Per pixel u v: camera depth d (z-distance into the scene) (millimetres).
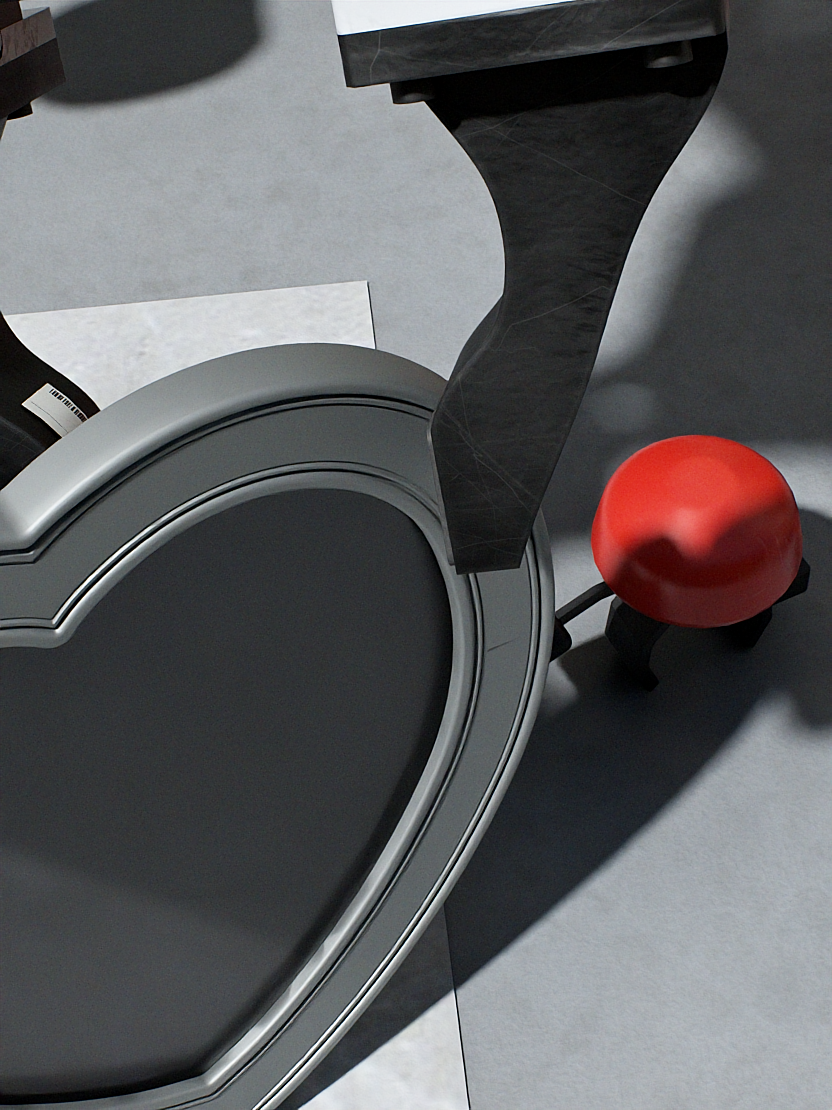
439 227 501
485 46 246
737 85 528
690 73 254
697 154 513
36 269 496
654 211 501
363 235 500
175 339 480
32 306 489
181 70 538
